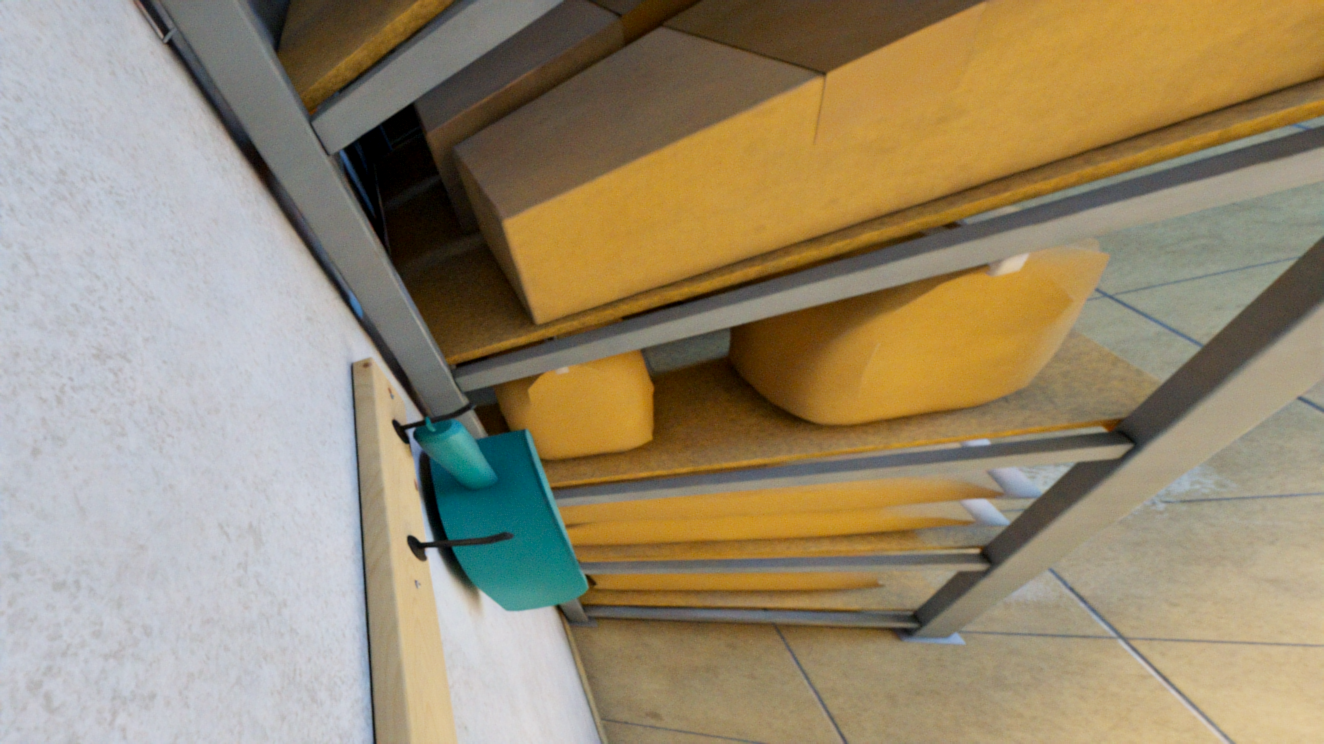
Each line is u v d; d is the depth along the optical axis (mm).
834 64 283
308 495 265
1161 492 805
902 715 842
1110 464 453
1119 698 731
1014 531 583
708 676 1016
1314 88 251
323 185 364
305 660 210
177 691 147
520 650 622
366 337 495
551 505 386
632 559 971
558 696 755
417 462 498
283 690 190
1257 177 261
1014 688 789
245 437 230
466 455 387
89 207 190
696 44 368
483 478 416
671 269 404
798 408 549
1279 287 316
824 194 337
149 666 142
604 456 690
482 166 459
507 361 496
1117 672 743
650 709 1043
